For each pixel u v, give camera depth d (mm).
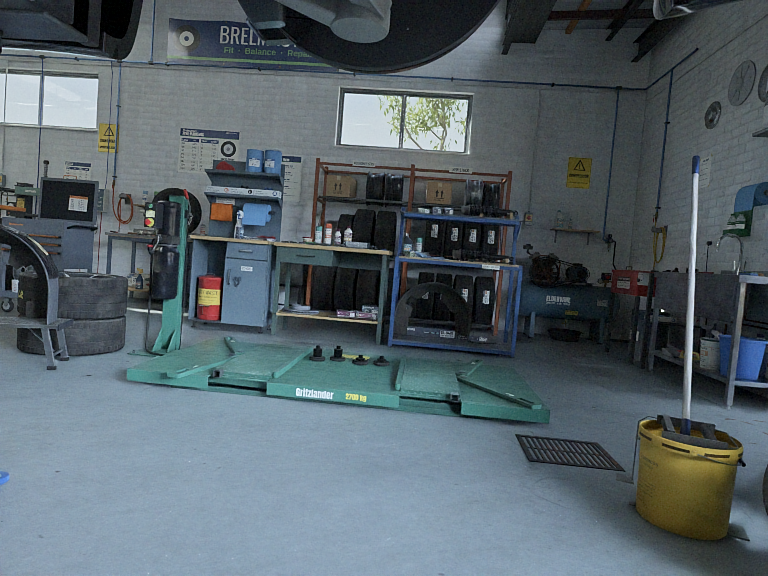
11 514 1477
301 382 2857
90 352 3515
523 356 4952
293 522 1559
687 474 1652
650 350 4635
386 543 1484
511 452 2310
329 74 6983
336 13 529
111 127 7250
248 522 1538
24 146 7367
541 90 6777
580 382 3954
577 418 2948
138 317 5459
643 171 6572
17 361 3213
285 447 2153
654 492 1725
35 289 3243
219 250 5386
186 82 7143
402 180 6741
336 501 1714
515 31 6108
